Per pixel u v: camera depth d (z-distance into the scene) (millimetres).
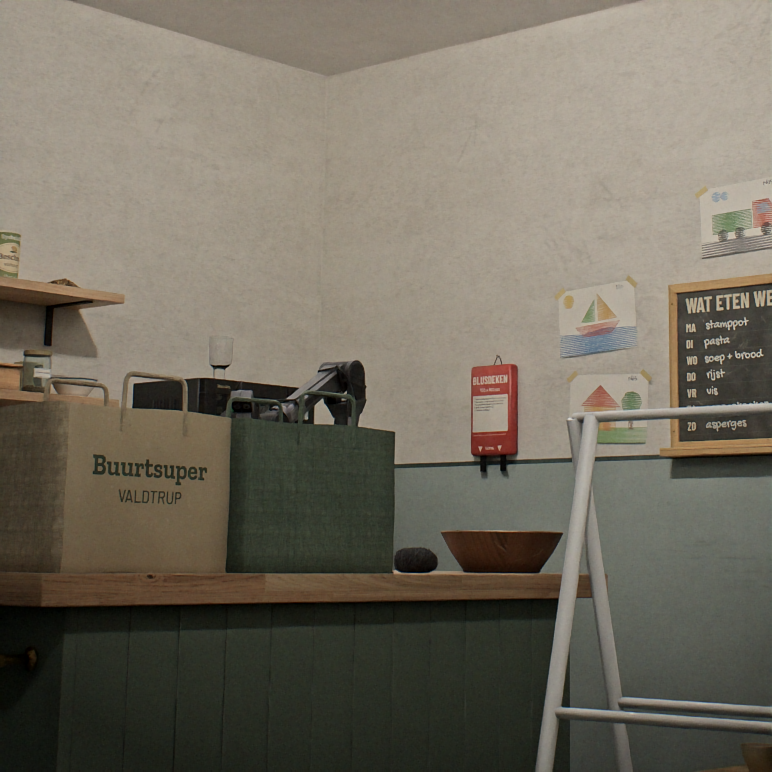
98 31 5656
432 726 2964
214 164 5959
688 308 5190
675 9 5423
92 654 2463
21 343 5274
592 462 1659
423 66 6112
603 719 1532
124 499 2540
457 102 5974
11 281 4981
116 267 5584
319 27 5834
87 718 2442
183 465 2639
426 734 2951
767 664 4831
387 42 5996
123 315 5580
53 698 2424
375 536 2917
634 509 5211
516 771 3112
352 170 6261
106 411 2536
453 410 5751
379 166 6174
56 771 2393
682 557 5072
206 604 2584
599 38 5606
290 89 6284
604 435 5324
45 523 2462
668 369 5215
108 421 2536
